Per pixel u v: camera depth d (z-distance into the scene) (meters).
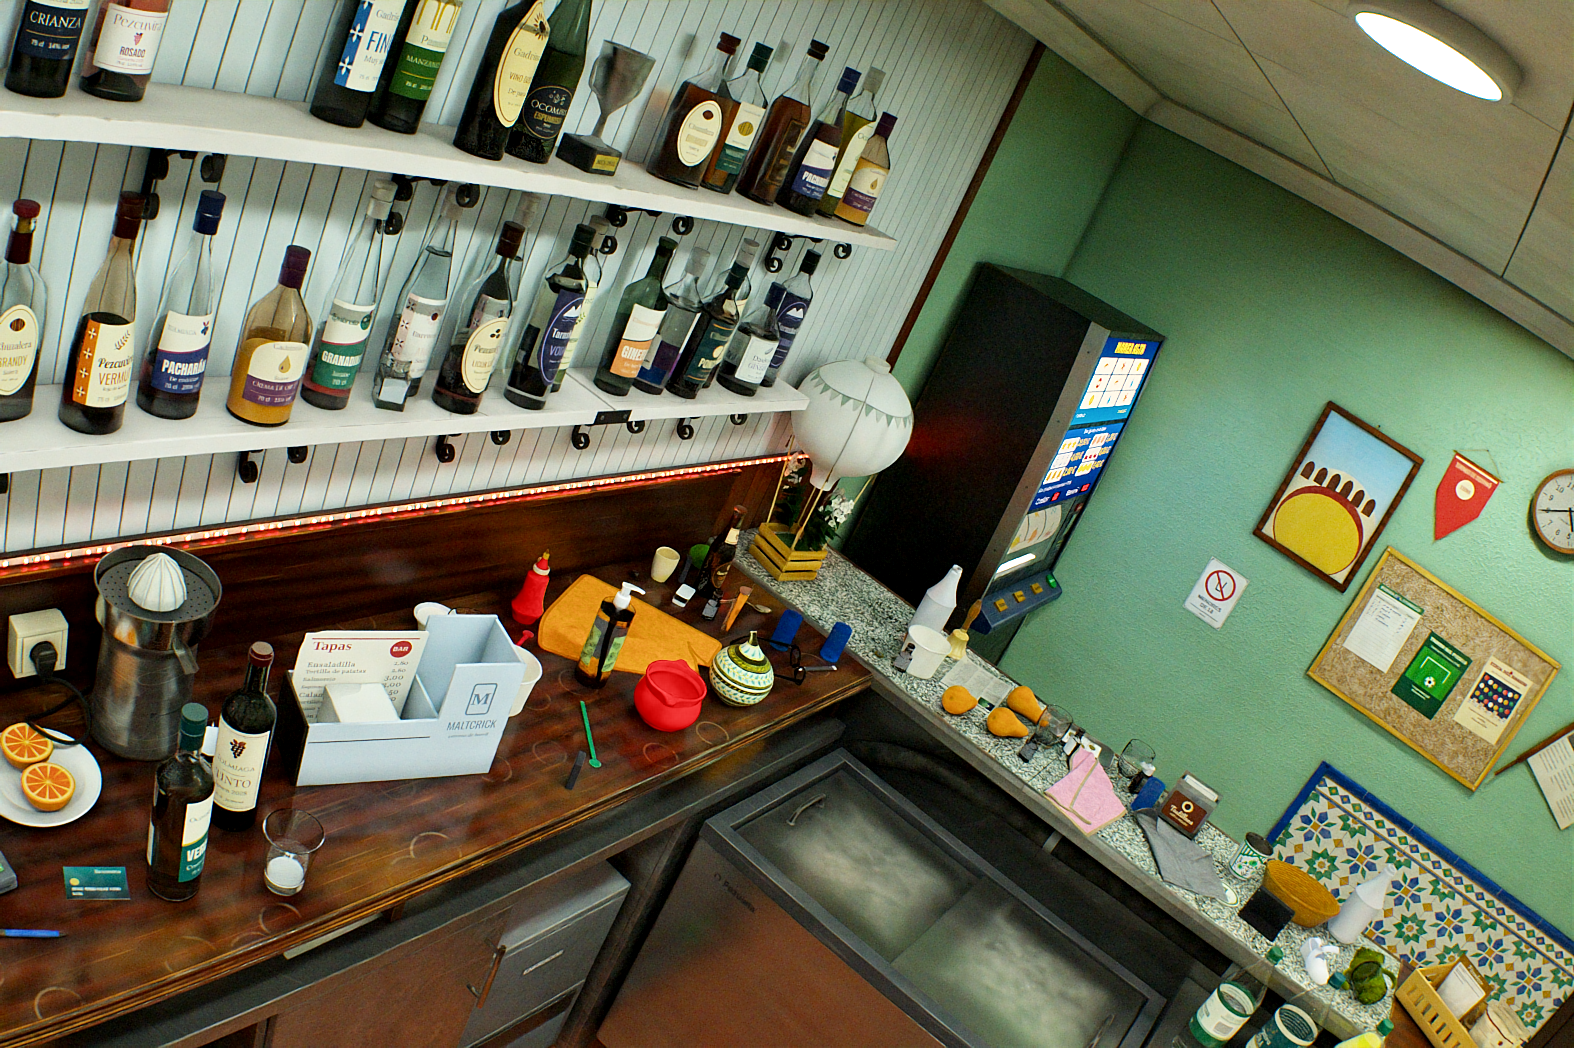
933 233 2.892
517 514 2.162
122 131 0.994
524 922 2.052
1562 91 0.970
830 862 2.292
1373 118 1.827
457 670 1.602
